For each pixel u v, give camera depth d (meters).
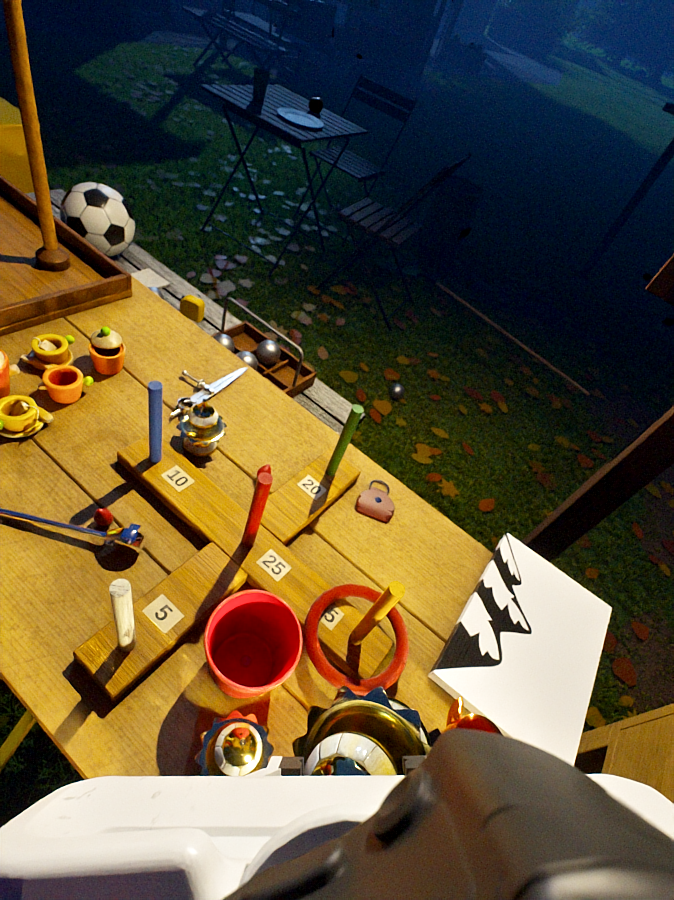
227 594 0.610
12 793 1.000
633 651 1.676
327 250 3.022
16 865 0.104
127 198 2.744
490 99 9.346
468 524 1.845
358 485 0.815
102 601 0.579
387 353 2.445
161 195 2.875
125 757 0.486
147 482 0.684
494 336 2.853
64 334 0.857
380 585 0.702
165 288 1.568
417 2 6.687
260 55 6.319
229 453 0.783
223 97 2.194
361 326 2.570
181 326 0.963
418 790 0.071
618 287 4.149
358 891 0.062
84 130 3.194
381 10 6.109
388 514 0.781
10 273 0.898
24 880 0.102
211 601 0.594
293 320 2.437
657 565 1.998
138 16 5.894
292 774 0.196
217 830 0.133
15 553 0.587
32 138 0.780
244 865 0.114
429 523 0.804
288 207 3.285
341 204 3.602
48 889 0.102
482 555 0.790
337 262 2.944
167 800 0.149
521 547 0.799
